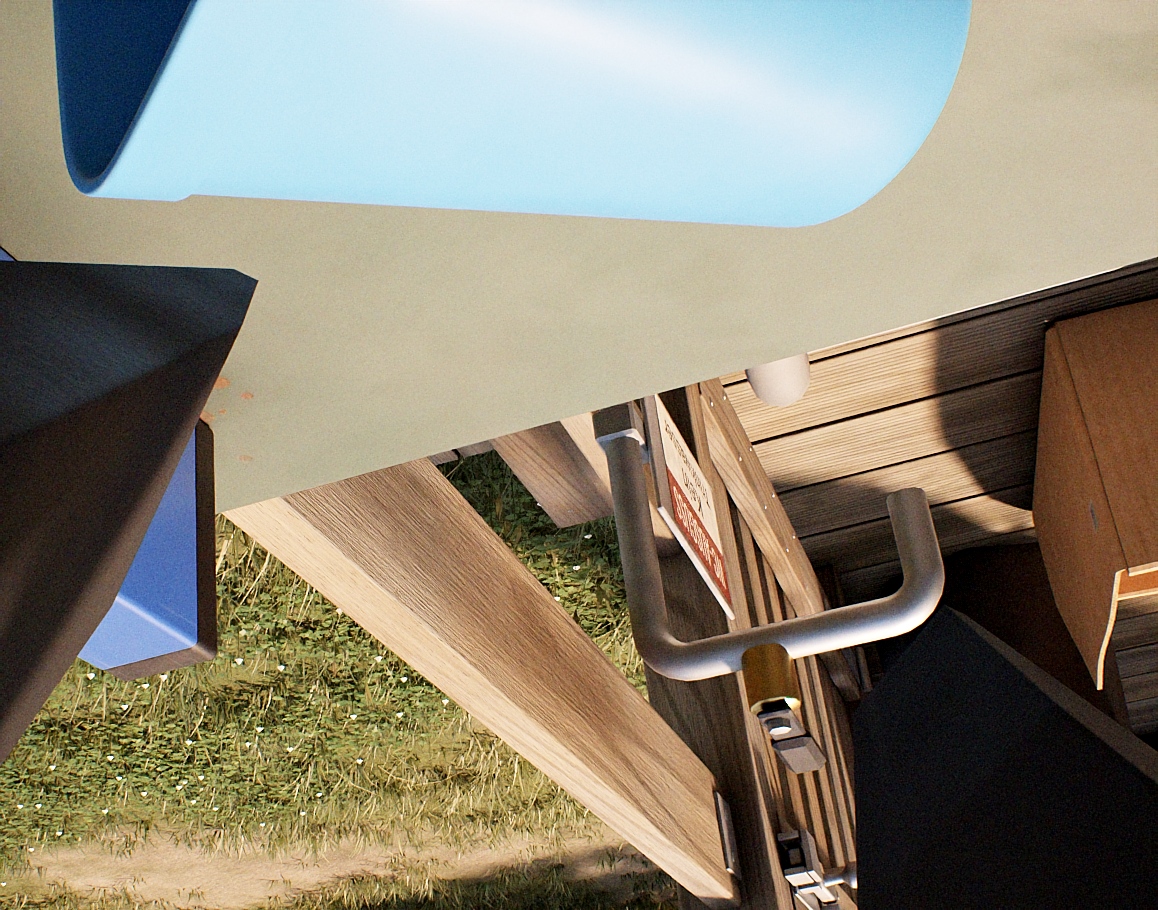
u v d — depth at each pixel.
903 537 0.847
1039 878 0.080
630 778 0.902
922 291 0.317
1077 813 0.079
